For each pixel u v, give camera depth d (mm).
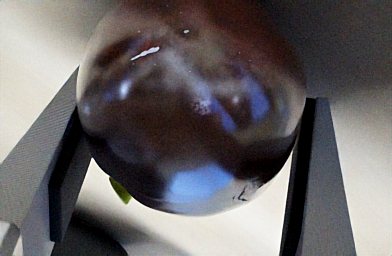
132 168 138
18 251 127
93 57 134
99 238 259
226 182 137
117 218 255
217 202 145
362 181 204
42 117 151
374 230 229
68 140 151
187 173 134
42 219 144
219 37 126
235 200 148
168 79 126
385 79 164
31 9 165
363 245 239
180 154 131
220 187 138
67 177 148
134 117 129
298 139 160
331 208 141
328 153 151
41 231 145
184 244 264
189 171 133
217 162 132
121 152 136
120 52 128
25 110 203
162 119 128
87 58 136
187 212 150
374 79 165
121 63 128
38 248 145
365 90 169
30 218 136
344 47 157
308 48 160
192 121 127
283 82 131
